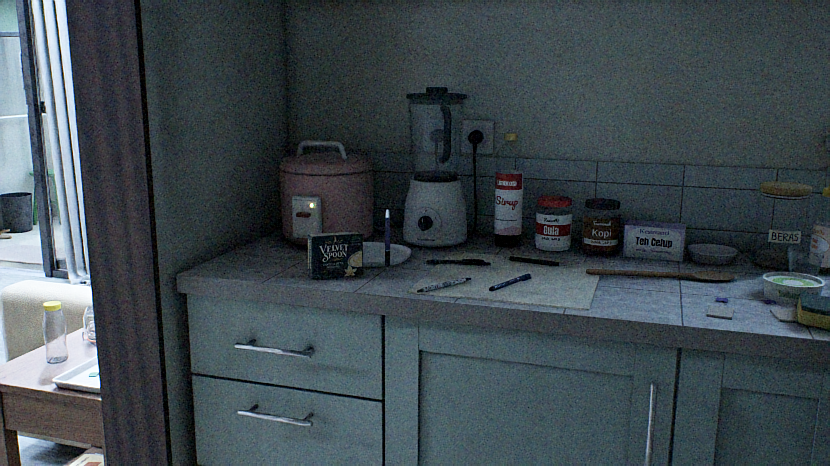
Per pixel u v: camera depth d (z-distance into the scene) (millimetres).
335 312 1547
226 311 1627
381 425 1568
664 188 1840
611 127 1856
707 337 1301
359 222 1845
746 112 1757
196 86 1688
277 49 2026
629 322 1337
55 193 6125
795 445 1330
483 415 1502
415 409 1536
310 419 1618
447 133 1738
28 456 2569
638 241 1754
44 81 4284
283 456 1660
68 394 1816
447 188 1822
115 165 1555
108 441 1716
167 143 1603
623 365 1387
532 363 1440
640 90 1818
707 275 1595
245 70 1880
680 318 1348
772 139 1752
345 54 2026
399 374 1531
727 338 1291
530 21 1863
